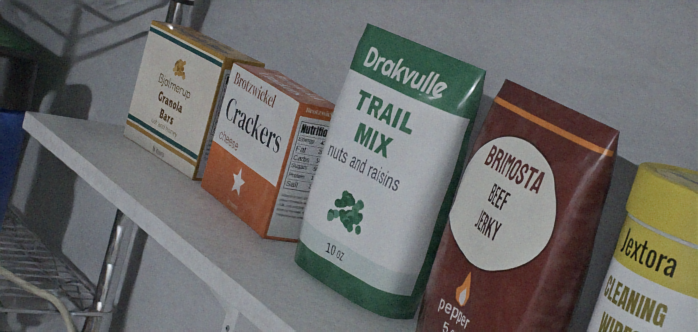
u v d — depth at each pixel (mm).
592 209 941
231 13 1631
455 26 1291
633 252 856
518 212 973
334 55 1447
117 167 1340
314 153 1233
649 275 844
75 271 1894
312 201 1172
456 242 1029
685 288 833
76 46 1974
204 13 1684
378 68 1144
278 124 1241
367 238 1113
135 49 1824
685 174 894
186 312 1637
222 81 1356
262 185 1251
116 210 1816
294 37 1514
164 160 1418
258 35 1576
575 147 949
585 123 957
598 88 1134
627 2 1119
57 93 2009
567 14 1173
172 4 1630
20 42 1919
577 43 1159
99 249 1843
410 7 1350
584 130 953
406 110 1105
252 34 1587
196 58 1388
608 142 931
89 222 1877
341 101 1169
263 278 1119
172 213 1233
